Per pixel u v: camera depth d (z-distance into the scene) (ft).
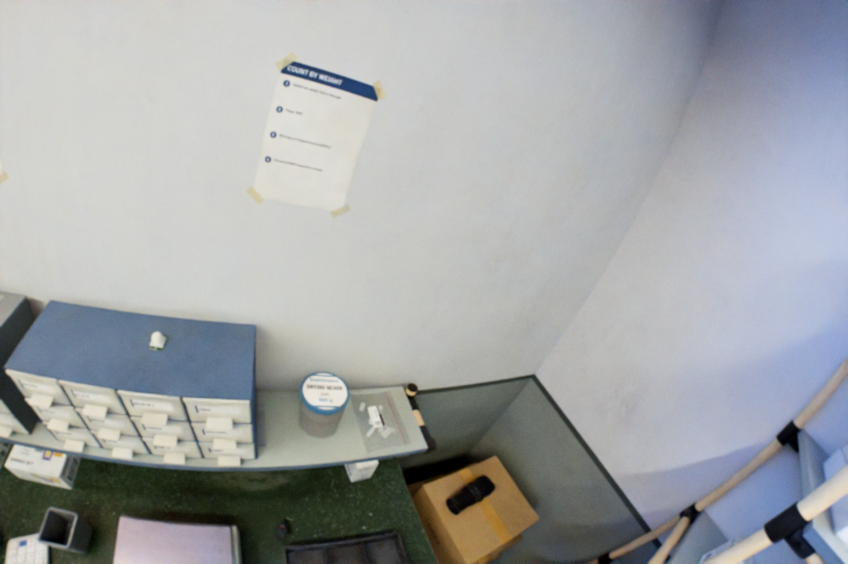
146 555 0.958
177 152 1.106
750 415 1.546
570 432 3.085
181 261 1.372
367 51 1.227
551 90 1.683
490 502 2.832
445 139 1.627
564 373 3.322
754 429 1.482
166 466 1.196
